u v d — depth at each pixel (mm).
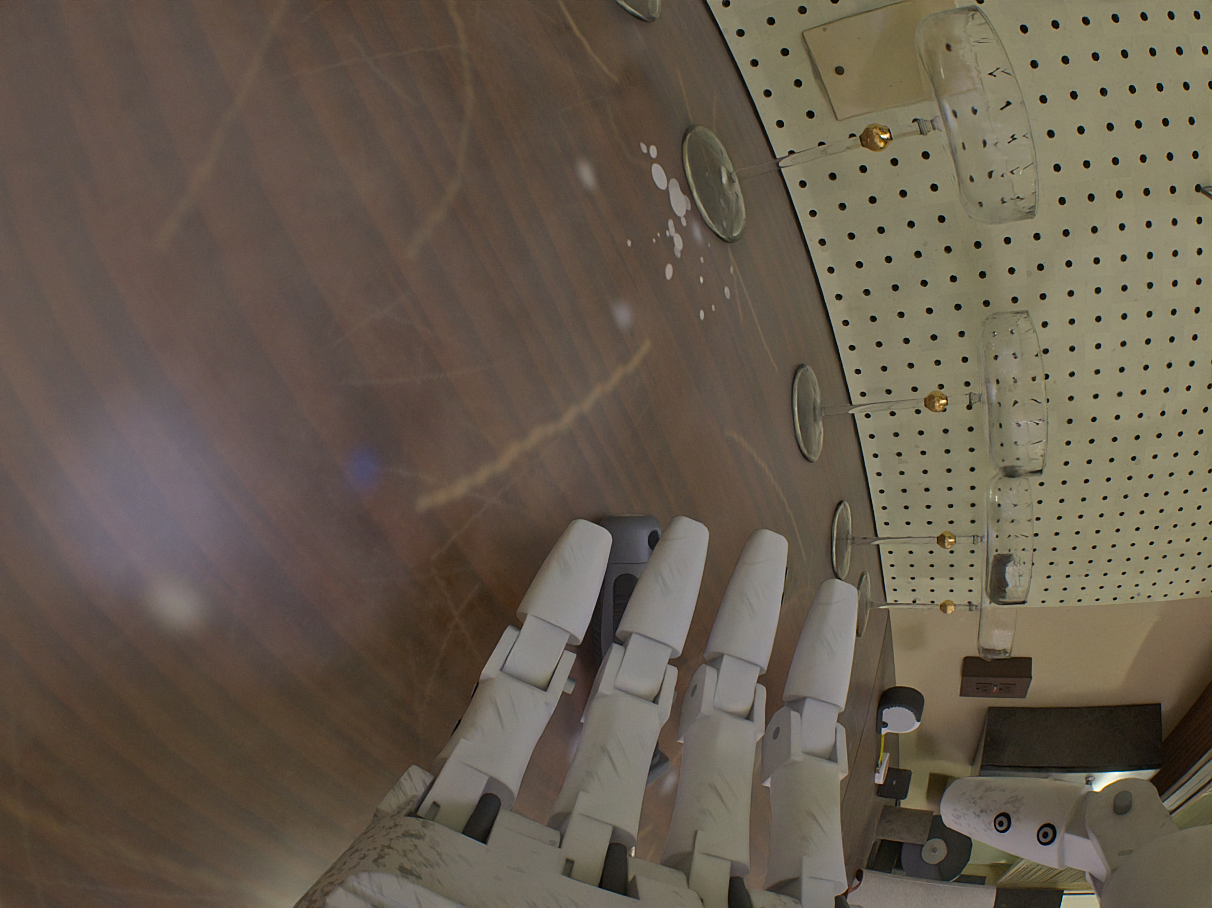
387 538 118
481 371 143
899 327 405
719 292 264
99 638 65
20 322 56
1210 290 215
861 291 404
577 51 187
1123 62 175
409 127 126
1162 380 280
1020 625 558
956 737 801
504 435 148
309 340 105
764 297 316
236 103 88
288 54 97
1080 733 546
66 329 64
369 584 113
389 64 120
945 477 468
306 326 105
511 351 152
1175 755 437
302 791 91
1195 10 110
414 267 128
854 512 477
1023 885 1378
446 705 125
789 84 325
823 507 388
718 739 86
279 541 97
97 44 59
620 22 216
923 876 728
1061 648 539
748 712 96
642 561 159
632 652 99
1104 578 416
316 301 107
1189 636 392
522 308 157
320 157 106
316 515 104
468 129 142
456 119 139
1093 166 235
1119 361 300
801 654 105
